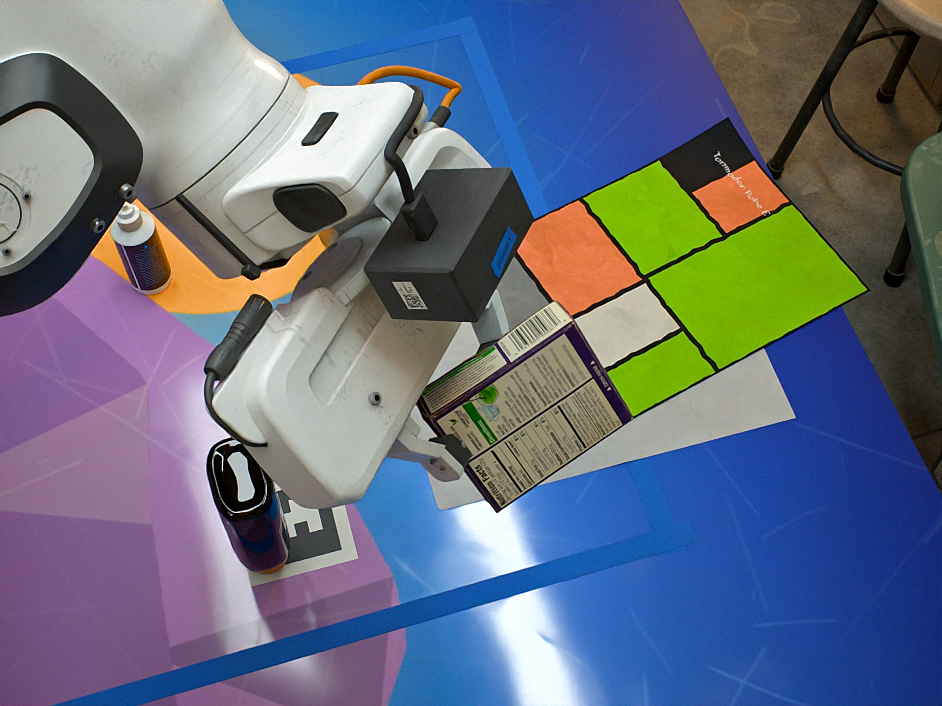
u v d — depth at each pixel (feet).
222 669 3.218
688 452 3.502
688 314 3.715
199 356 3.667
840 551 3.357
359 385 1.998
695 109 4.097
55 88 1.723
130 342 3.693
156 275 3.706
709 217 3.884
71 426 3.561
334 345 1.990
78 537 3.398
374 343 2.032
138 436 3.544
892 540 3.370
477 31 4.271
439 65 4.200
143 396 3.605
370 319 2.045
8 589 3.329
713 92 4.131
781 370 3.625
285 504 3.438
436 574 3.337
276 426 1.894
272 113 1.871
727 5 7.805
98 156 1.752
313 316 1.964
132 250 3.583
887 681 3.187
